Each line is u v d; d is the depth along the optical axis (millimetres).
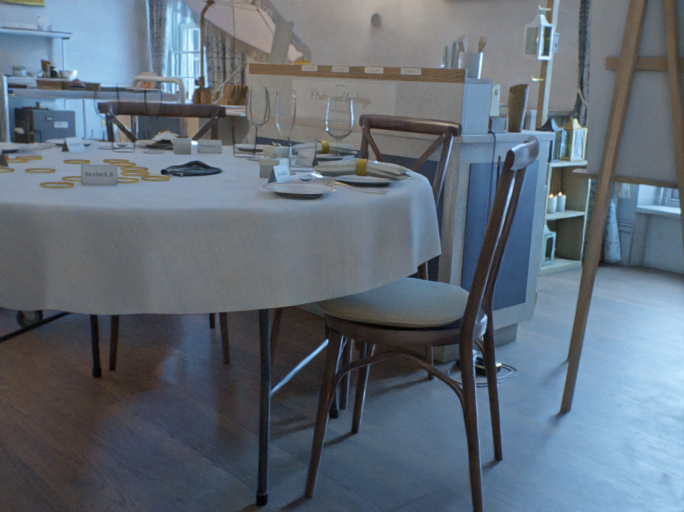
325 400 1907
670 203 4615
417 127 2715
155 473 2046
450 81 2718
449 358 2959
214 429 2310
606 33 2615
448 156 2597
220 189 1749
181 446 2198
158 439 2234
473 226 2852
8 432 2242
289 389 2627
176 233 1467
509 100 2959
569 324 3491
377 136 3015
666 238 4610
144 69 8423
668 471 2184
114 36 8138
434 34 5599
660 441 2367
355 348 3042
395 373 2812
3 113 2853
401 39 5836
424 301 1928
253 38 6231
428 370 1823
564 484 2083
